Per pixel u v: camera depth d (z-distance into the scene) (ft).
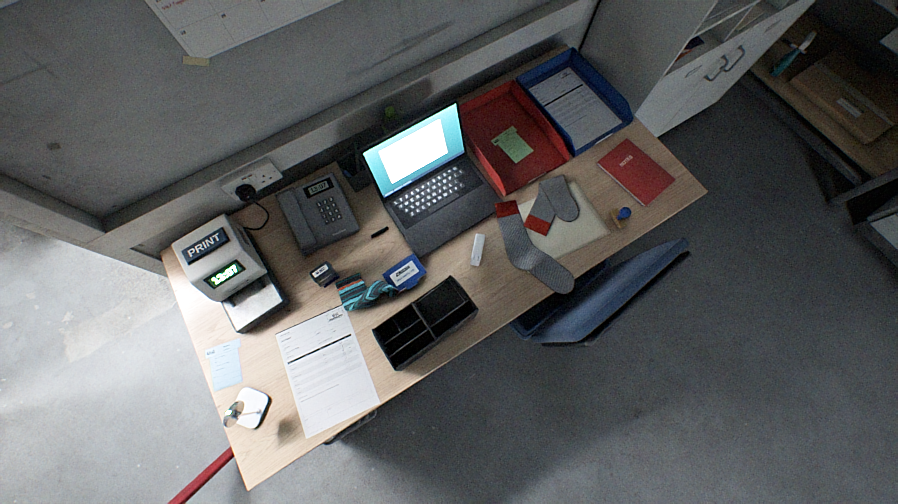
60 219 2.879
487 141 4.330
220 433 5.519
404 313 3.667
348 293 3.725
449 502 5.193
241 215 4.062
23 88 2.223
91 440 5.504
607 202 4.065
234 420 3.048
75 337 6.015
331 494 5.241
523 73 4.423
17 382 5.790
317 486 5.276
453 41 3.833
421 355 3.457
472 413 5.573
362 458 5.389
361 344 3.588
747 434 5.433
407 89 3.799
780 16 4.917
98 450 5.458
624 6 4.301
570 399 5.622
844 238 6.435
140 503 5.227
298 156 3.741
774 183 6.809
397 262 3.862
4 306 6.200
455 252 3.891
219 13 2.459
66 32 2.120
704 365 5.763
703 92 6.007
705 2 3.539
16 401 5.697
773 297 6.105
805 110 6.471
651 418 5.521
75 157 2.725
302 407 3.403
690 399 5.602
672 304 6.086
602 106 4.477
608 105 4.483
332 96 3.567
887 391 5.604
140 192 3.280
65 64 2.239
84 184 2.934
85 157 2.764
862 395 5.590
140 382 5.772
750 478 5.245
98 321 6.098
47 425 5.579
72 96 2.397
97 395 5.715
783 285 6.170
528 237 3.917
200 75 2.731
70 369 5.848
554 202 4.037
